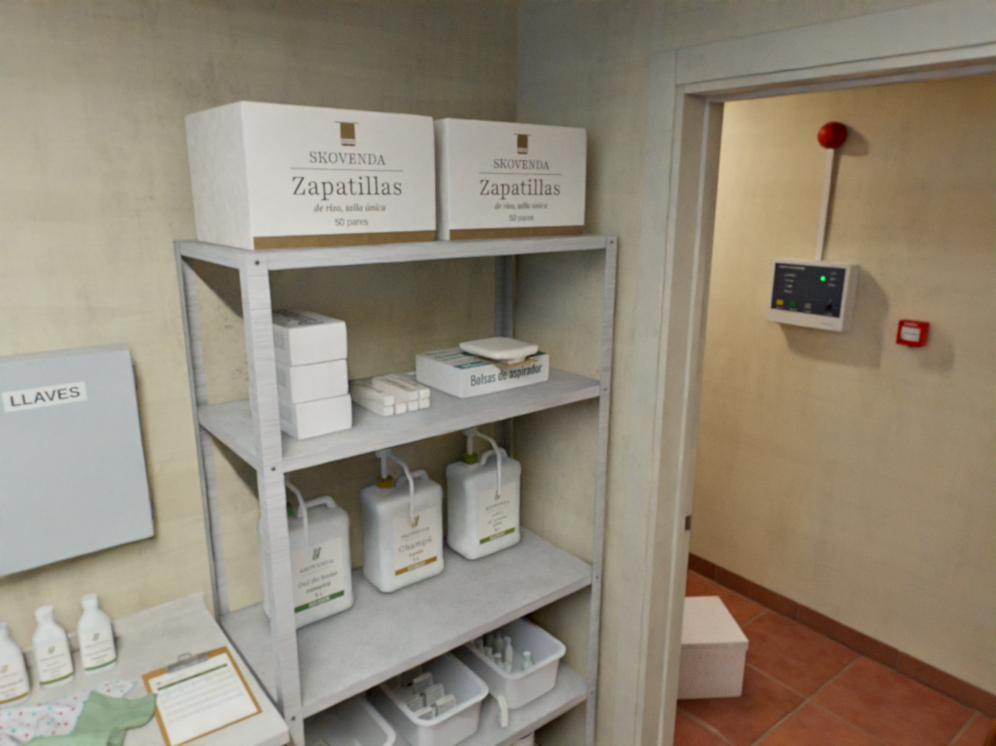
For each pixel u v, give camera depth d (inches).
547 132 61.23
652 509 69.86
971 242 94.50
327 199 50.11
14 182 50.28
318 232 50.18
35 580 56.27
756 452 125.16
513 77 75.10
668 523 71.28
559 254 74.57
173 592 63.42
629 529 72.16
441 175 57.11
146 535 58.01
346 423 55.52
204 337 60.62
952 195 95.38
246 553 67.05
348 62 63.63
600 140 67.77
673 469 69.93
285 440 53.09
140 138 54.62
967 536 100.45
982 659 101.41
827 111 106.52
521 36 73.98
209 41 56.25
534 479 83.76
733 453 128.94
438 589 70.99
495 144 58.32
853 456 111.58
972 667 102.63
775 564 125.65
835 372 111.76
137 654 58.37
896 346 103.99
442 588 71.17
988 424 96.24
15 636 56.18
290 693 53.71
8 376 49.87
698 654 102.95
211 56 56.56
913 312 101.46
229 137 47.54
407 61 67.17
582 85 68.47
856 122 103.53
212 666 56.69
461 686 73.94
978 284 94.62
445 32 69.05
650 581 71.58
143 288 56.88
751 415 124.79
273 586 51.00
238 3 57.01
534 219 62.30
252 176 46.51
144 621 61.65
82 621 54.83
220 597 66.19
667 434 68.13
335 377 53.99
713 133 62.55
